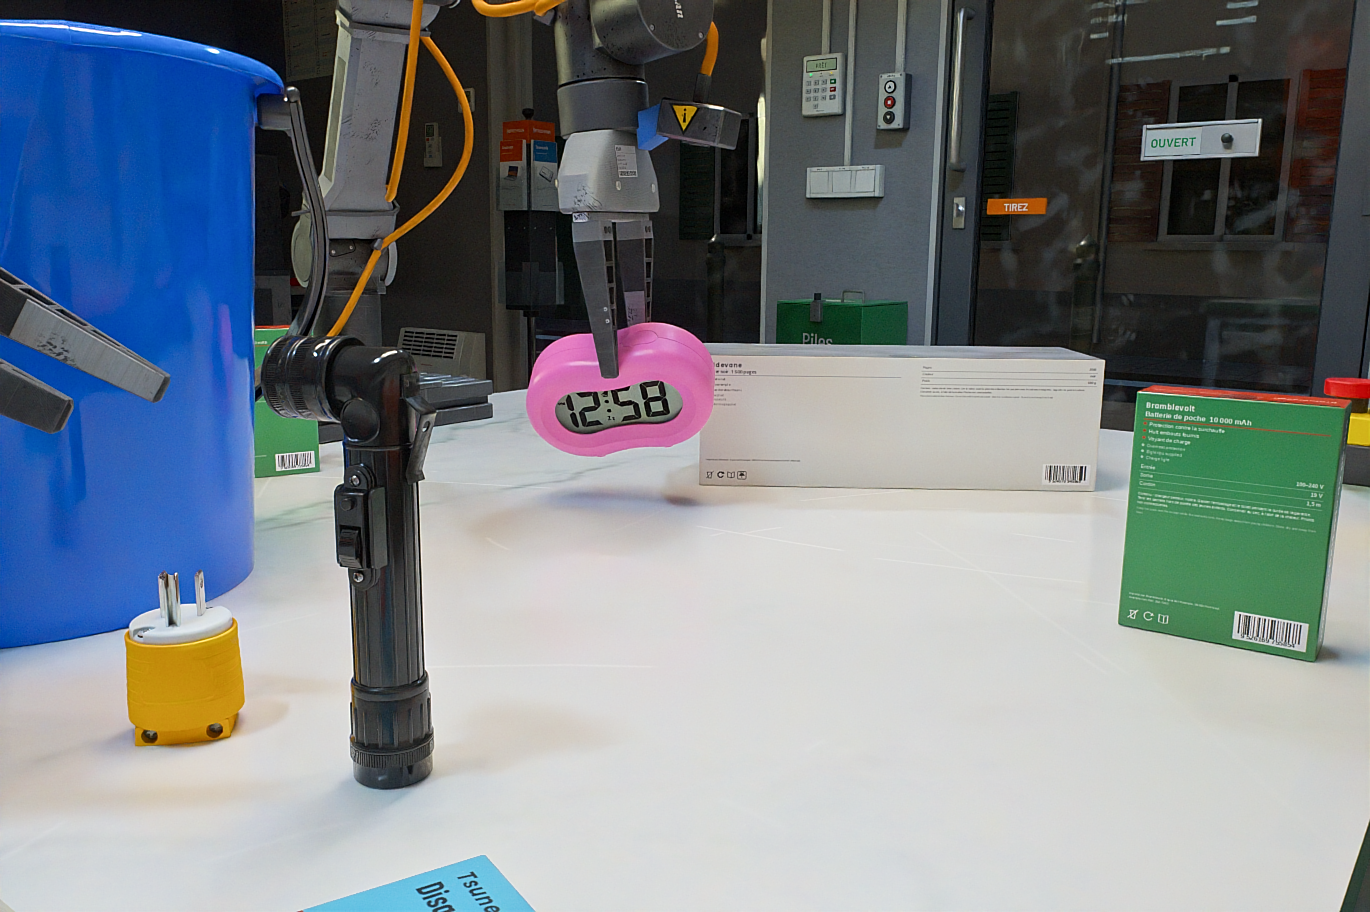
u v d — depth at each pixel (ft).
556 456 3.164
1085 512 2.549
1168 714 1.443
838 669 1.586
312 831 1.136
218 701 1.333
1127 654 1.656
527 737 1.357
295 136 1.985
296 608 1.828
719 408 2.757
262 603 1.851
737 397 2.750
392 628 1.197
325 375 1.154
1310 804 1.211
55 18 9.668
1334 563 2.151
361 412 1.159
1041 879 1.062
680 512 2.512
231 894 1.025
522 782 1.244
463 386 3.728
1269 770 1.290
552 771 1.270
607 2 2.153
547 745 1.336
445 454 3.178
